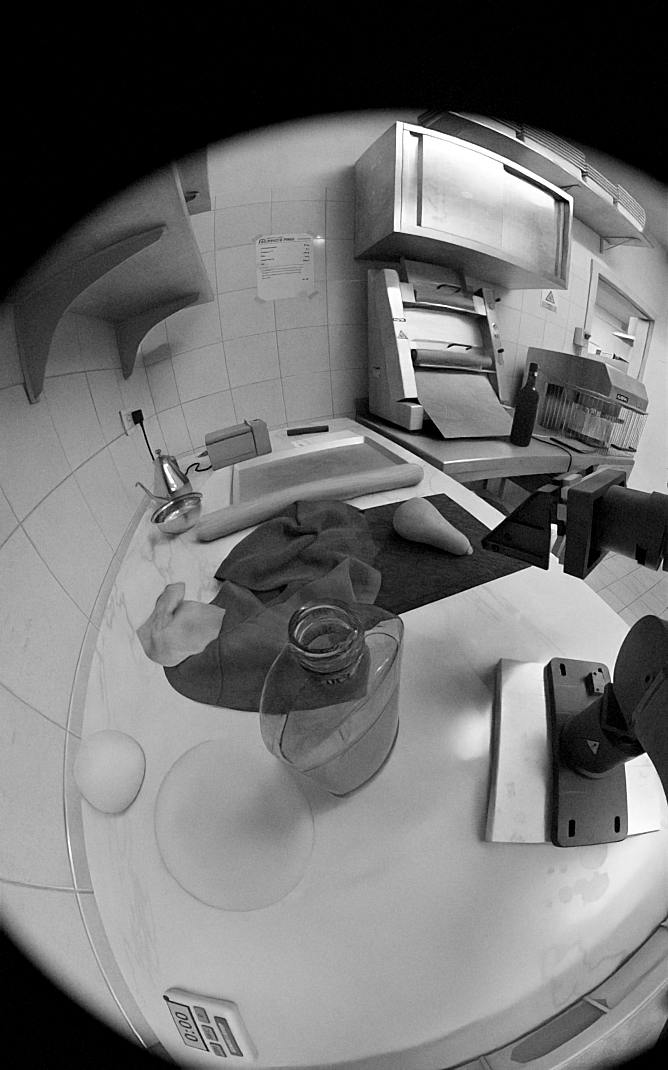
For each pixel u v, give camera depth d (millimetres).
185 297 361
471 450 778
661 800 188
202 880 141
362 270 627
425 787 225
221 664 271
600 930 115
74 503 298
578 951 105
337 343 850
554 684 260
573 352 1182
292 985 95
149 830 167
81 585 310
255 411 924
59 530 258
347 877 171
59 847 101
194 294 368
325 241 481
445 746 249
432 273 623
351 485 512
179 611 323
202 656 263
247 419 932
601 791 187
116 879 120
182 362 637
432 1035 62
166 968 72
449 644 325
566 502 188
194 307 500
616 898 133
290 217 346
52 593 235
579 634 335
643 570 1889
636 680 149
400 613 351
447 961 119
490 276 683
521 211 314
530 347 1027
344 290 679
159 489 532
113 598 367
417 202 289
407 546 435
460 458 721
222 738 231
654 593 1711
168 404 721
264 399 905
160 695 265
